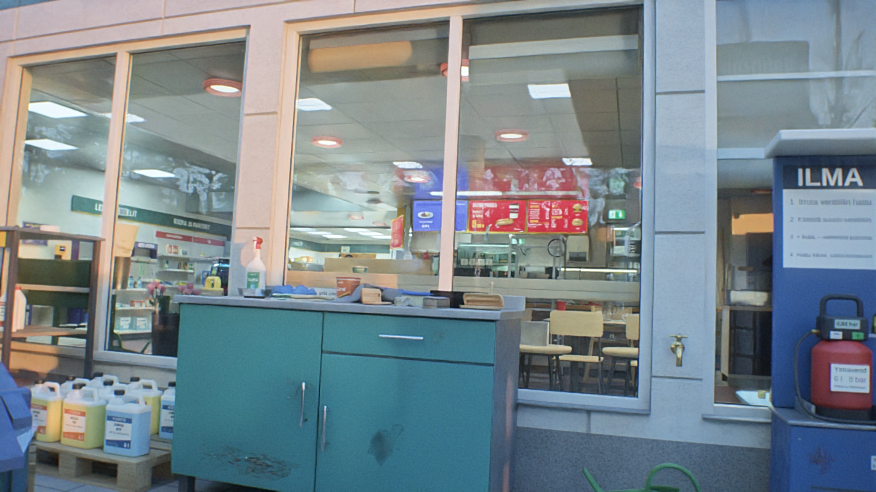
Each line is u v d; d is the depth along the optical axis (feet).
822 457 6.691
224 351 8.358
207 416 8.355
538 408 8.846
